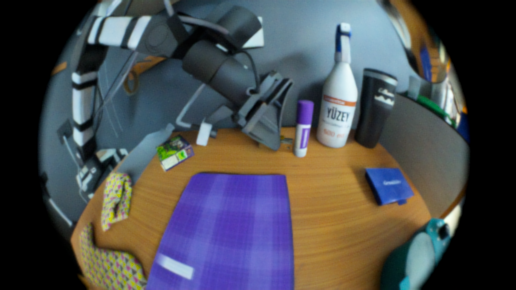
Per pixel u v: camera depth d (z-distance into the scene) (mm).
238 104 174
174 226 112
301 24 179
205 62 122
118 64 214
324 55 218
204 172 200
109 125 399
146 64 231
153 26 67
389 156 181
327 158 205
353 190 140
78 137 87
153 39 76
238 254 91
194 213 130
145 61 206
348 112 179
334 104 185
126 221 105
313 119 324
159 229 110
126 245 73
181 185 176
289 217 121
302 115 173
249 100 153
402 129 180
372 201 115
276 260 84
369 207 110
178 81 287
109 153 435
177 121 175
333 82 171
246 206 138
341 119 190
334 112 192
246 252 93
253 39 212
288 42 215
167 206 142
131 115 358
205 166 213
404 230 55
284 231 108
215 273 73
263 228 114
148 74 265
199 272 72
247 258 88
